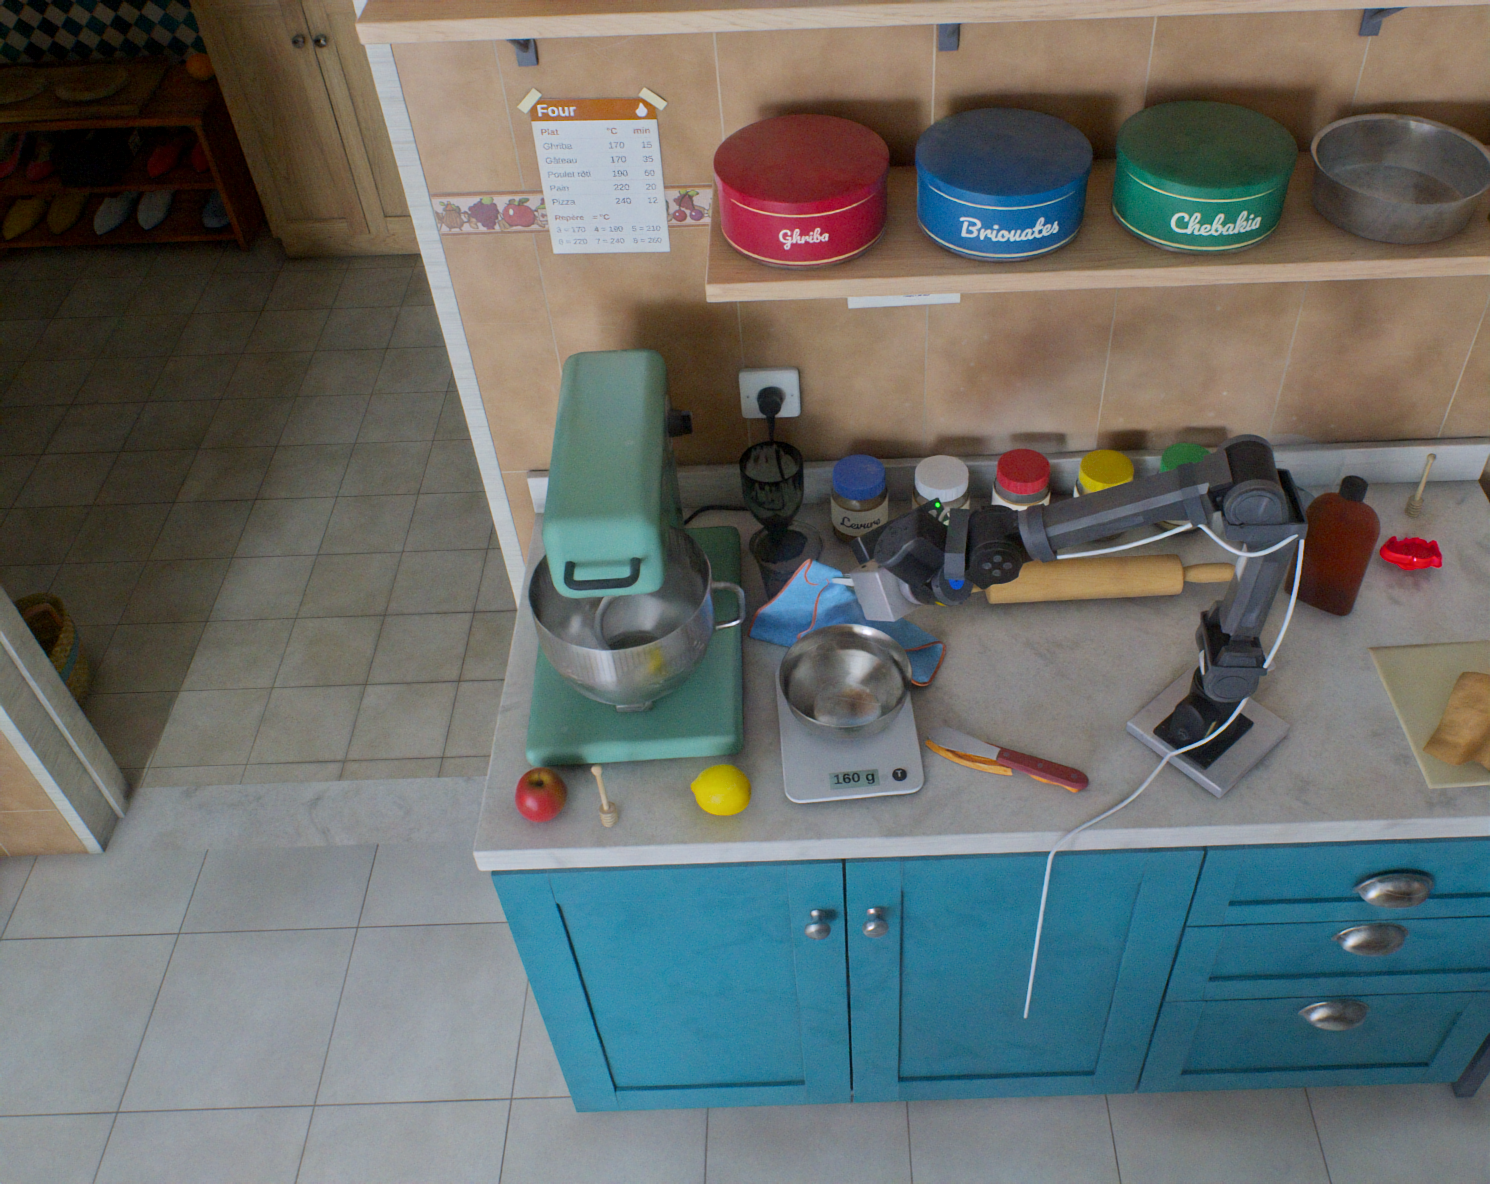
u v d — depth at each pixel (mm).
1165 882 1767
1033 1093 2196
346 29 3643
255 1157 2268
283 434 3584
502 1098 2327
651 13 1330
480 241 1757
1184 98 1643
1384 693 1780
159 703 2956
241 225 4162
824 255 1526
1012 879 1755
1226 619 1579
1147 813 1661
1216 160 1508
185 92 3988
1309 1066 2167
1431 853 1735
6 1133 2308
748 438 1995
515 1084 2344
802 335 1871
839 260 1537
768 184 1498
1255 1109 2281
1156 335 1884
